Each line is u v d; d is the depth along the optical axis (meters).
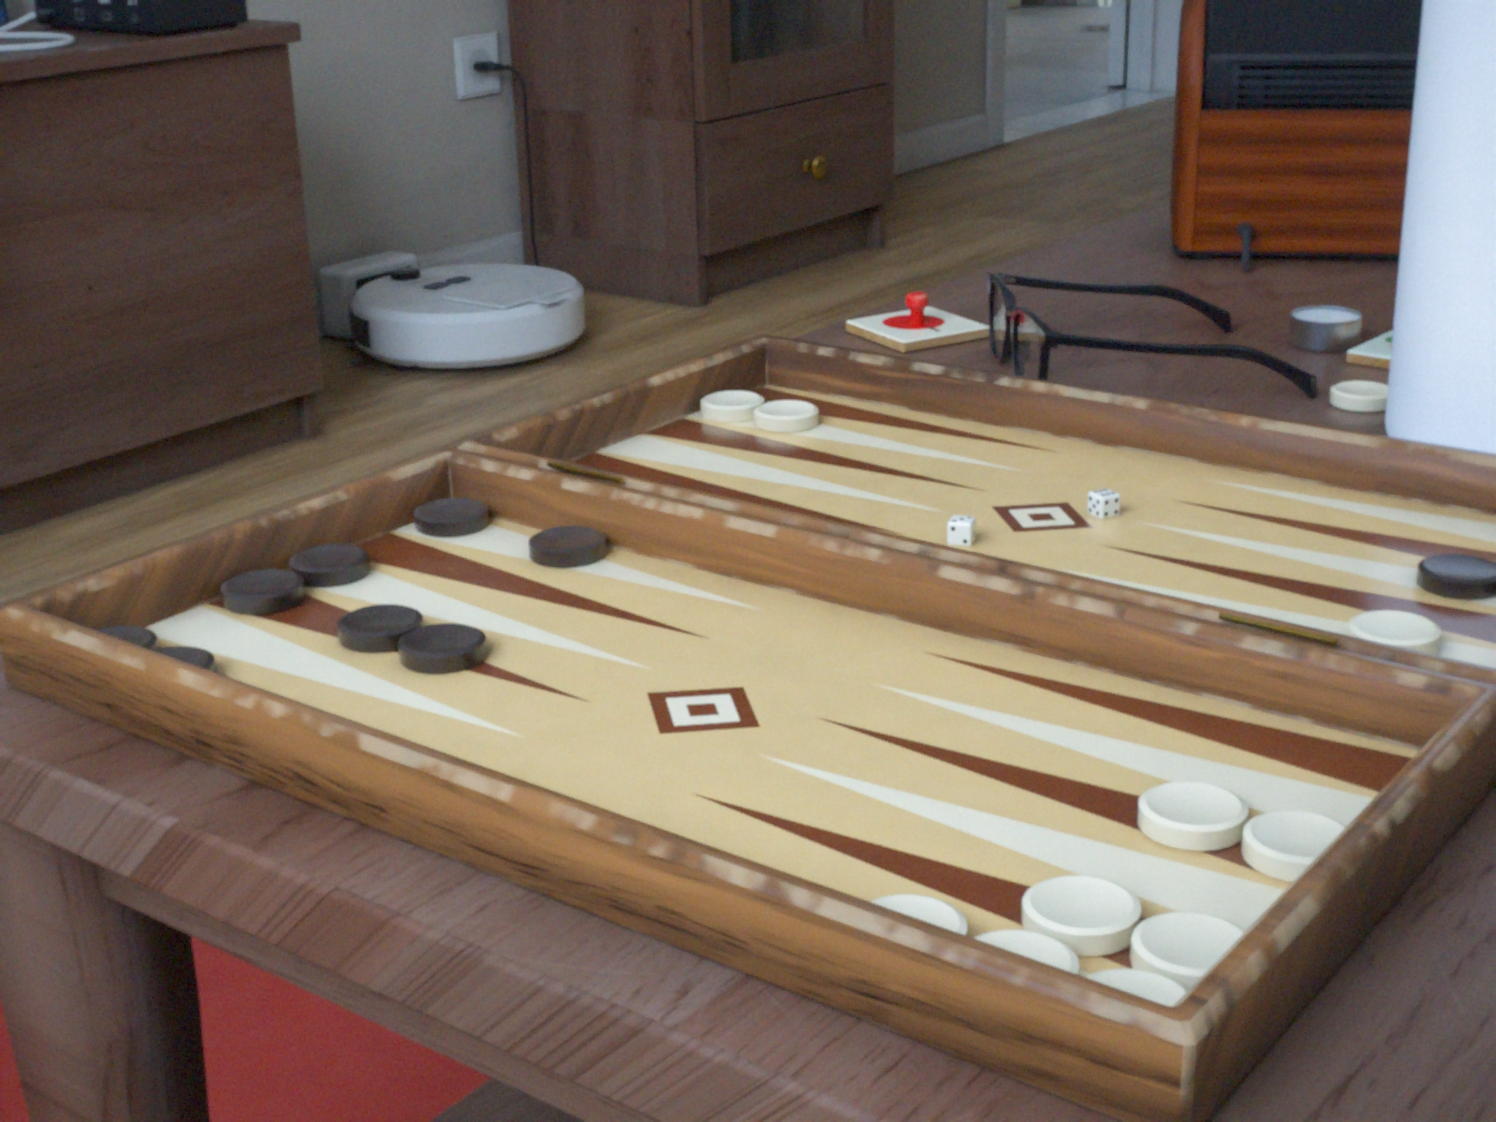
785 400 1.003
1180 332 1.133
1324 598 0.742
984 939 0.513
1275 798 0.596
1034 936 0.514
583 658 0.707
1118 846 0.571
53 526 2.205
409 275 2.906
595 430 0.929
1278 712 0.649
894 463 0.904
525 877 0.567
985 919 0.536
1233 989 0.463
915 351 1.109
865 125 3.307
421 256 3.107
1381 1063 0.482
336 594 0.770
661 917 0.538
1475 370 0.844
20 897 0.736
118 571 0.733
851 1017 0.506
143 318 2.235
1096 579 0.701
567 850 0.553
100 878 0.728
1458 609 0.729
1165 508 0.838
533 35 3.118
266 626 0.742
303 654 0.716
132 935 0.748
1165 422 0.899
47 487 2.216
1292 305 1.186
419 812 0.588
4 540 2.166
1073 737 0.638
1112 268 1.289
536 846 0.560
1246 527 0.815
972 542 0.803
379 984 0.571
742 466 0.905
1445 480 0.828
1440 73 0.832
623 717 0.660
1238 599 0.743
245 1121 1.183
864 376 0.992
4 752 0.663
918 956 0.485
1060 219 3.646
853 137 3.286
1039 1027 0.469
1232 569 0.771
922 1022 0.491
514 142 3.228
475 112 3.146
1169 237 1.373
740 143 3.049
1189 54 1.264
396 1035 1.262
